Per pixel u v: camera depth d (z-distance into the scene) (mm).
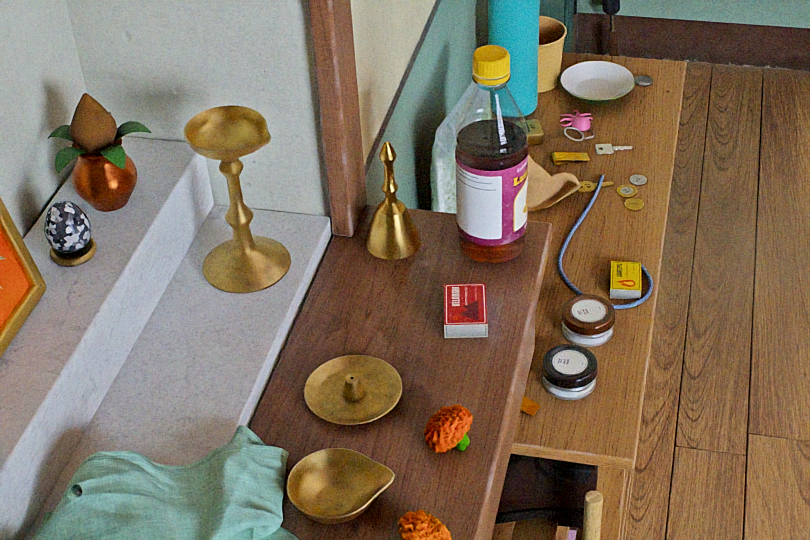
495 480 995
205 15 1103
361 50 1253
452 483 976
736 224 2805
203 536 896
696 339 2534
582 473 1541
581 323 1503
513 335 1098
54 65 1121
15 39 1052
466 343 1093
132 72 1159
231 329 1097
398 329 1111
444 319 1096
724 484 2251
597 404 1446
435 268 1171
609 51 3256
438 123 1668
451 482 977
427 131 1605
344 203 1185
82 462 989
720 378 2449
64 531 896
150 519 895
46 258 1070
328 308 1136
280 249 1163
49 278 1050
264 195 1216
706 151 3019
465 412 990
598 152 1816
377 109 1342
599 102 1892
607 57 2015
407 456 999
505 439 1127
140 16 1119
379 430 1021
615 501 1443
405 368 1074
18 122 1072
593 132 1858
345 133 1142
